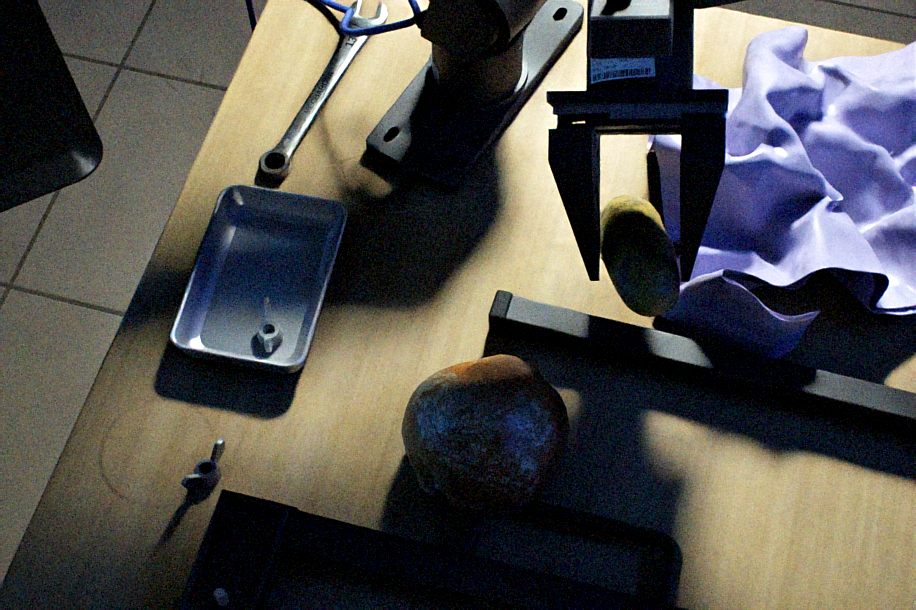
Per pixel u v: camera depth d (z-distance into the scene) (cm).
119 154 211.1
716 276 89.4
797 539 87.2
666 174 96.3
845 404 89.0
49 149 209.4
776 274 92.9
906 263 94.4
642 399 92.1
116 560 87.6
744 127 95.1
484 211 99.6
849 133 98.7
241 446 91.2
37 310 198.2
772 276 91.7
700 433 90.9
